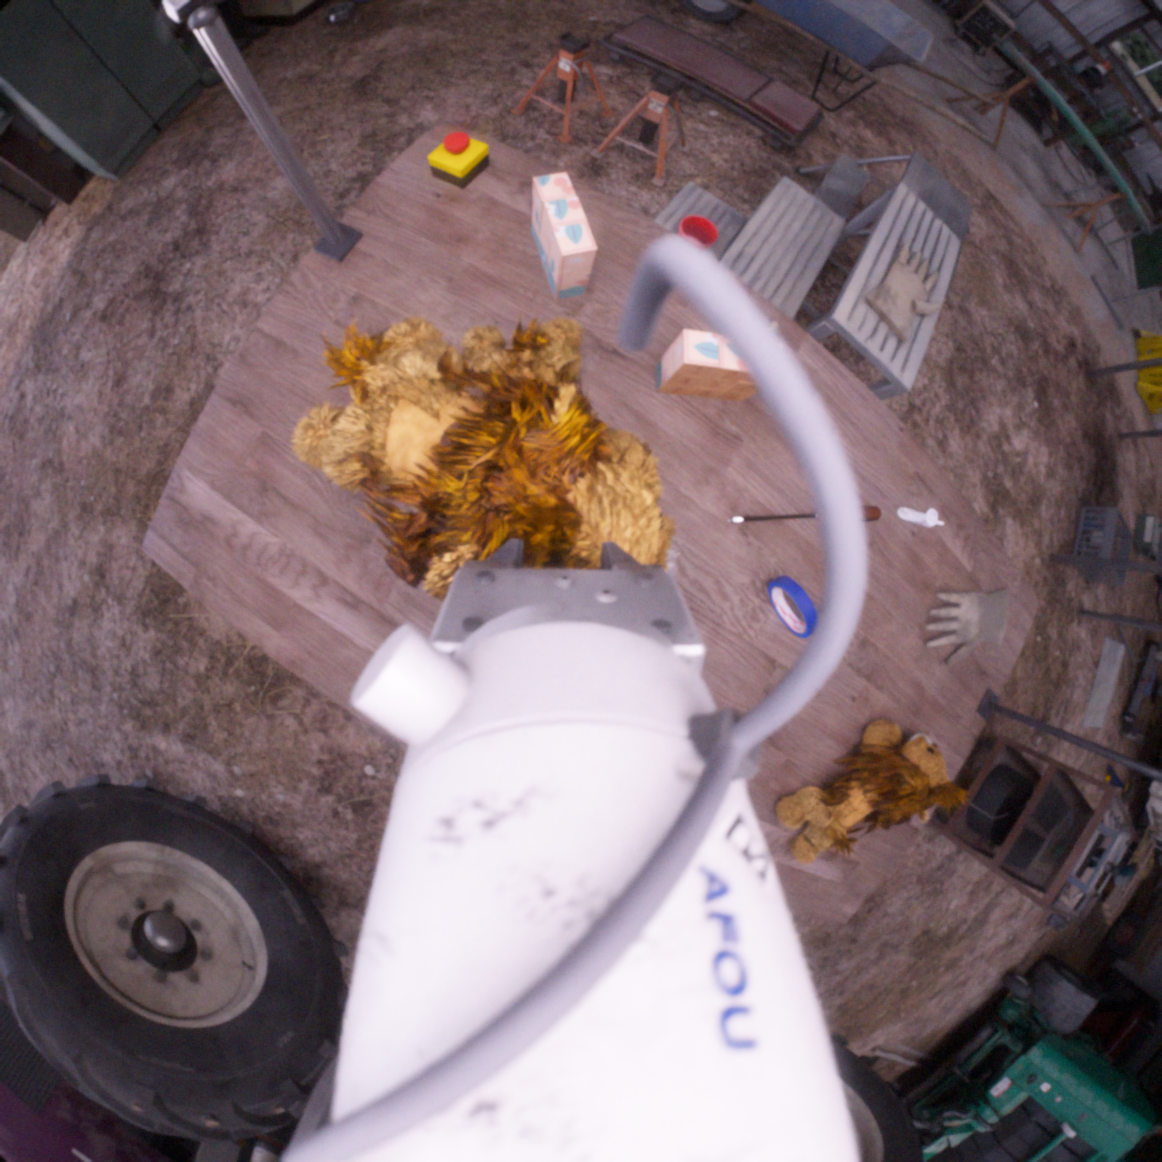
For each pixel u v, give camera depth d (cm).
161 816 106.2
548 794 6.3
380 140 121.0
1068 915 110.3
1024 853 141.1
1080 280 172.3
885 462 73.0
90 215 97.3
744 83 123.1
